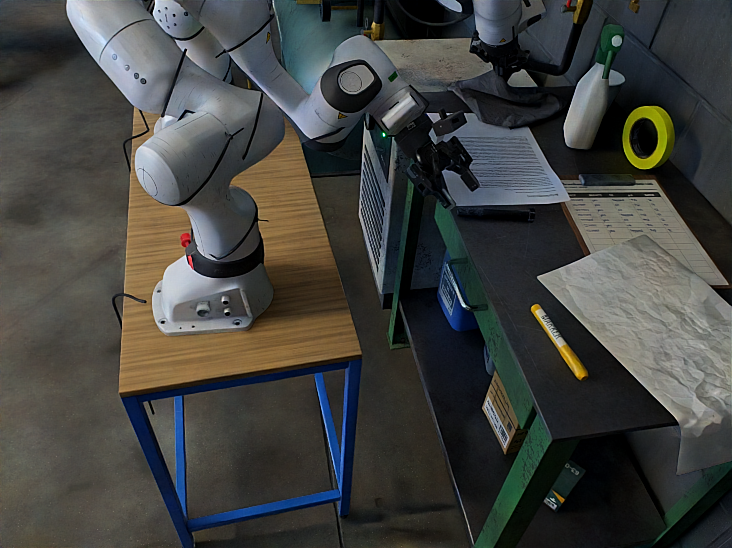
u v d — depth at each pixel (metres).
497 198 1.141
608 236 1.072
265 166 1.449
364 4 2.330
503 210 1.087
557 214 1.118
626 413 0.816
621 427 0.800
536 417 0.917
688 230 1.097
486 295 0.967
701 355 0.894
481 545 1.235
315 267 1.212
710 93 1.149
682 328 0.930
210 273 1.024
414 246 1.722
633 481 1.436
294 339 1.079
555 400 0.825
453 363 1.656
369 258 2.234
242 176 1.416
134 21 0.862
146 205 1.321
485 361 1.653
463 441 1.487
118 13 0.857
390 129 1.028
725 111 1.117
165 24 1.241
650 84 1.318
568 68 1.518
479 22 1.133
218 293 1.044
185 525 1.372
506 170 1.209
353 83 1.000
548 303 0.954
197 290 1.040
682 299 0.972
